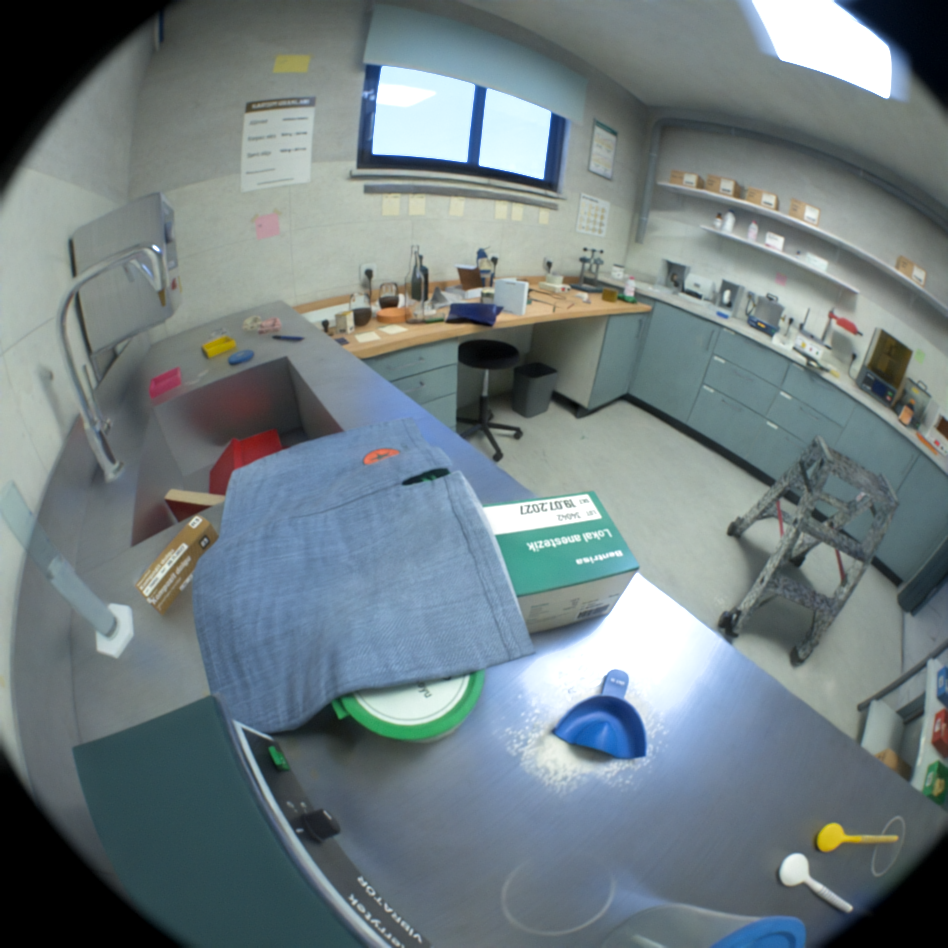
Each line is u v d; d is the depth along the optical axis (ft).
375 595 0.728
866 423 4.237
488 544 0.842
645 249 8.179
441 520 0.908
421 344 3.854
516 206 5.619
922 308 3.076
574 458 6.651
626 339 7.070
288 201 3.197
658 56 2.934
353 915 0.191
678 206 6.821
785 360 5.248
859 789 0.354
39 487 0.553
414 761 0.627
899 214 2.465
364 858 0.403
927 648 2.773
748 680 0.796
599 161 6.025
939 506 3.042
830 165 3.243
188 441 2.026
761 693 0.754
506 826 0.518
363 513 1.050
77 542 0.764
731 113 4.176
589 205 6.737
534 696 0.791
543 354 7.838
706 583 4.555
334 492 1.162
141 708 0.476
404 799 0.547
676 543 5.154
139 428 1.486
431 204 4.619
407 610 0.685
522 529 0.916
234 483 1.241
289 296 4.038
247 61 1.273
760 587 3.490
